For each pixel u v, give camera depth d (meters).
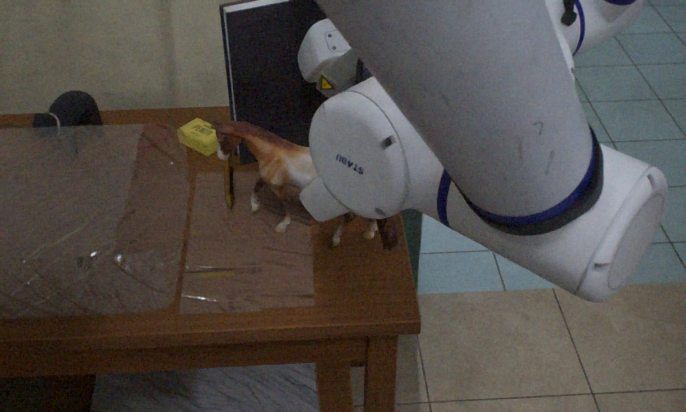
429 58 0.328
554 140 0.422
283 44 1.019
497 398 1.472
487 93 0.358
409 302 0.896
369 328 0.877
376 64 0.346
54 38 1.199
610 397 1.471
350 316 0.880
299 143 1.120
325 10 0.321
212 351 0.923
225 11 0.980
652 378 1.505
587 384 1.495
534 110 0.388
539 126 0.401
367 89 0.593
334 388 1.292
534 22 0.349
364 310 0.887
